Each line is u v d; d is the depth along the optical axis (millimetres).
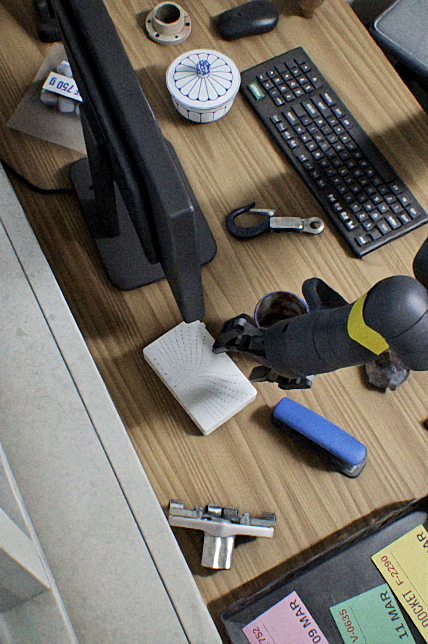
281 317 1296
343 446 1169
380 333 891
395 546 1167
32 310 1018
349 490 1204
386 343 901
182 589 891
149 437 1229
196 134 1448
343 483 1208
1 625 830
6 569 691
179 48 1523
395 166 1429
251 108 1473
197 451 1222
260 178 1415
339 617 1129
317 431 1180
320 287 1047
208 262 1338
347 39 1538
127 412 1243
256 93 1460
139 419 1239
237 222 1379
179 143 1440
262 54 1521
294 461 1219
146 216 1043
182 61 1415
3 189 1086
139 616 879
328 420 1192
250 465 1215
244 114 1467
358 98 1486
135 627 875
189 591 890
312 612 1133
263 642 1115
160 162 927
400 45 1907
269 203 1395
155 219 1036
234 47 1526
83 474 938
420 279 945
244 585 1148
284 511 1190
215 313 1312
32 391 976
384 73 1509
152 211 1035
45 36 1504
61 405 970
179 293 1094
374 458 1223
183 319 1181
